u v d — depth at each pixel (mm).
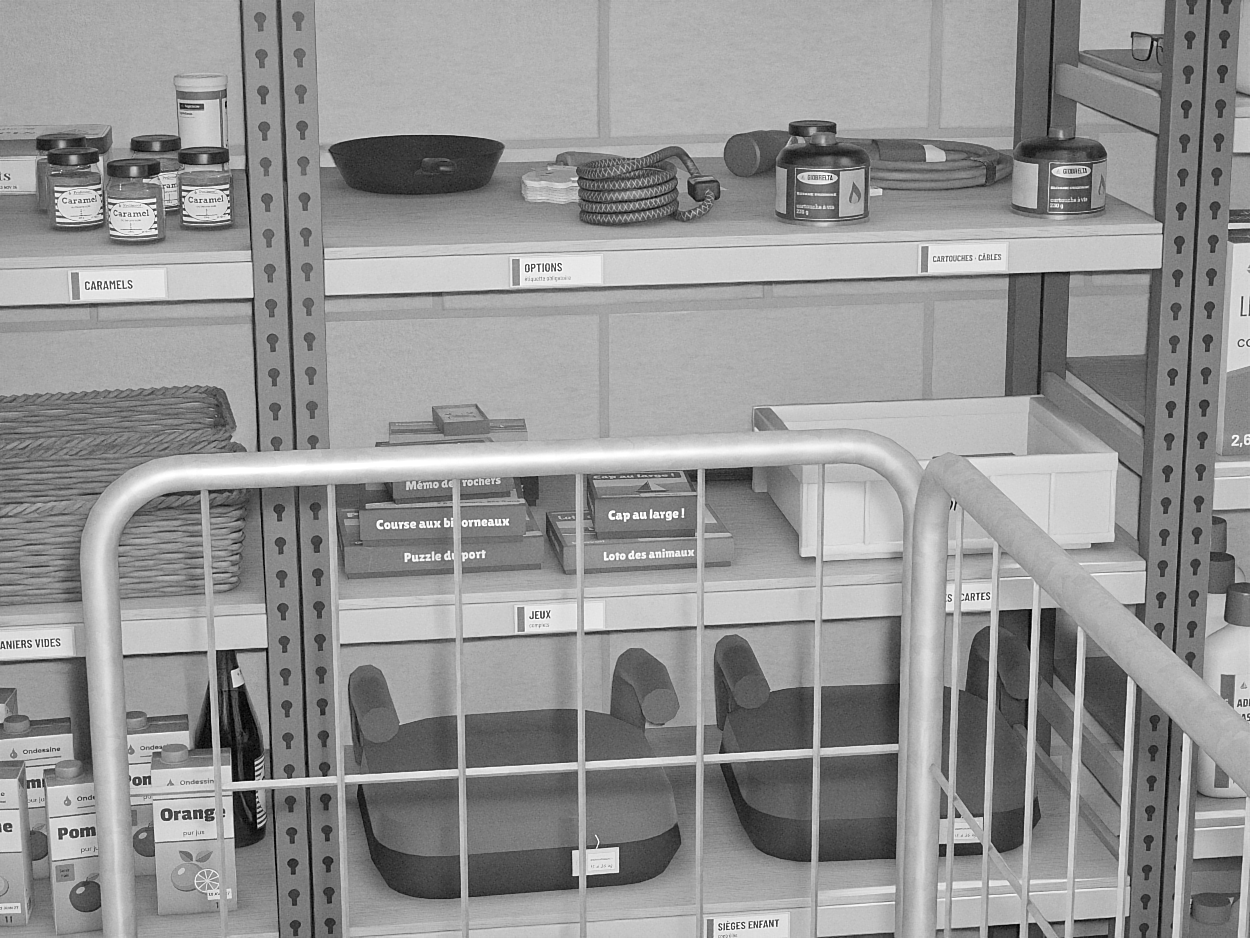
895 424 3371
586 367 3584
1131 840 3201
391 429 3379
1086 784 3854
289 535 2941
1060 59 3510
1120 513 3752
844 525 3092
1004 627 3709
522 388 3578
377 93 3447
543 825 3141
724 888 3179
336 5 3411
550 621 3010
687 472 3437
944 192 3216
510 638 3667
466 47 3449
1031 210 3039
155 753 3111
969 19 3537
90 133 3256
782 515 3294
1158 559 3101
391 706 3197
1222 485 3091
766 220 3028
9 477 3144
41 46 3371
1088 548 3153
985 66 3556
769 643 3725
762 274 2945
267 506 2929
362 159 3194
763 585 3042
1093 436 3190
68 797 3020
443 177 3200
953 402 3375
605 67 3484
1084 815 3438
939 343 3648
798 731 3386
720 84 3510
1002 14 3542
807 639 3732
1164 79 2978
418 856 3130
